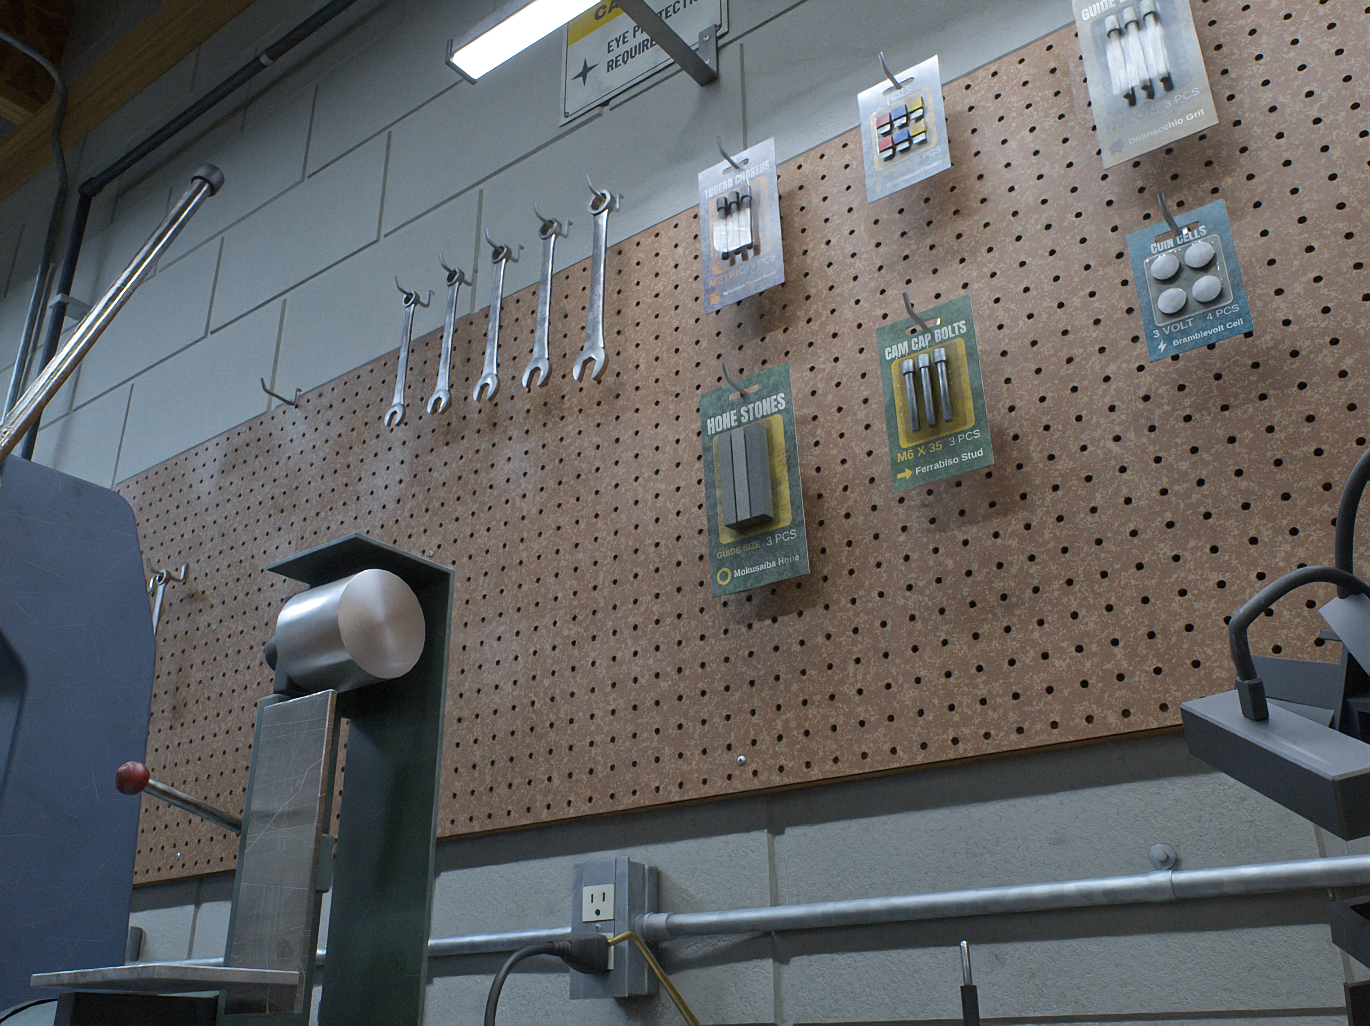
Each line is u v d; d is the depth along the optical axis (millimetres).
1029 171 1035
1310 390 834
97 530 1088
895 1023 896
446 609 729
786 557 1029
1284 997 750
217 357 1872
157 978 526
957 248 1054
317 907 679
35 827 981
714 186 1216
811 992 941
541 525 1263
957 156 1087
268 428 1662
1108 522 891
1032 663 891
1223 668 810
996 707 897
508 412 1357
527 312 1395
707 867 1034
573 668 1175
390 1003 652
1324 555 794
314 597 693
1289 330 856
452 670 1274
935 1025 878
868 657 977
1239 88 940
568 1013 1073
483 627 1267
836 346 1101
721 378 1181
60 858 991
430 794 686
